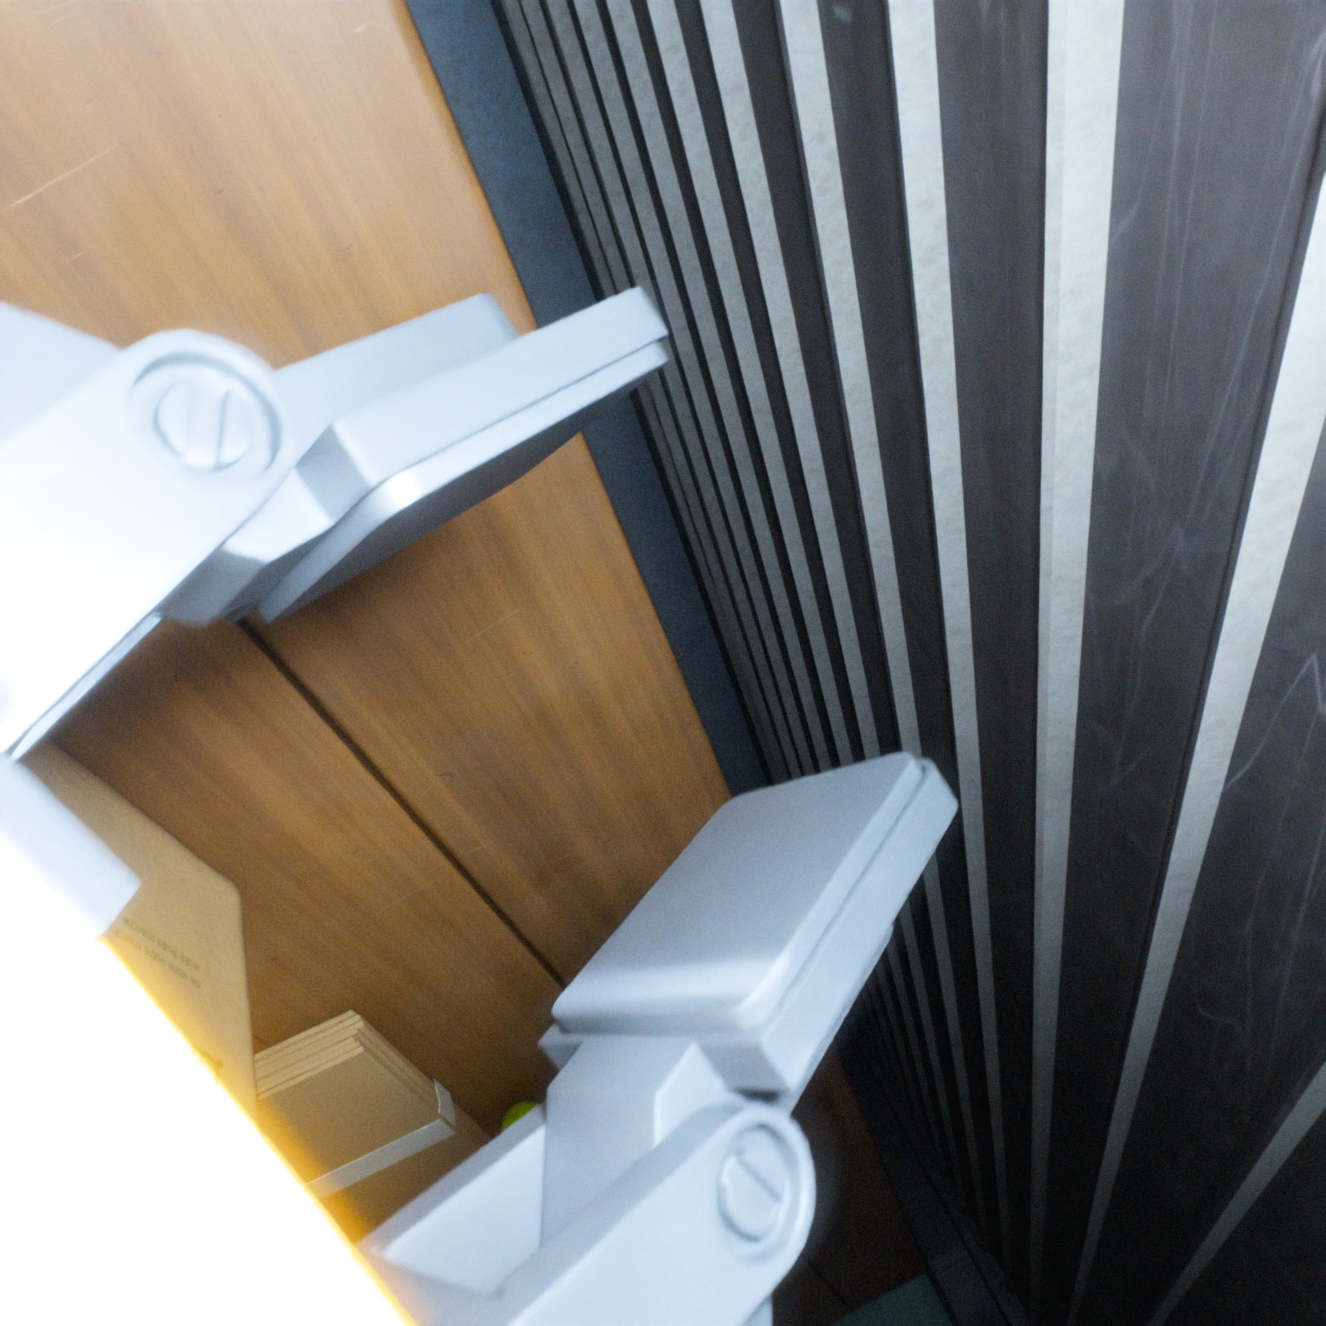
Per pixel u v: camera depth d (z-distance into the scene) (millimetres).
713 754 572
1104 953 469
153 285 308
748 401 552
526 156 789
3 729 53
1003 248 272
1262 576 225
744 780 1452
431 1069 682
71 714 396
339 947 557
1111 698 339
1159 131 203
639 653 492
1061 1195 869
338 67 289
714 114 429
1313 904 281
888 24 250
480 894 577
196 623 82
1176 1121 479
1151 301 229
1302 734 249
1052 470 279
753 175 397
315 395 77
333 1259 52
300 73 286
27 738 72
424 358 84
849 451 427
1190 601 271
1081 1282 928
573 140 680
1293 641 235
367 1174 682
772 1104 86
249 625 410
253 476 68
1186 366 229
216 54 277
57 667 55
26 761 375
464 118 755
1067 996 556
